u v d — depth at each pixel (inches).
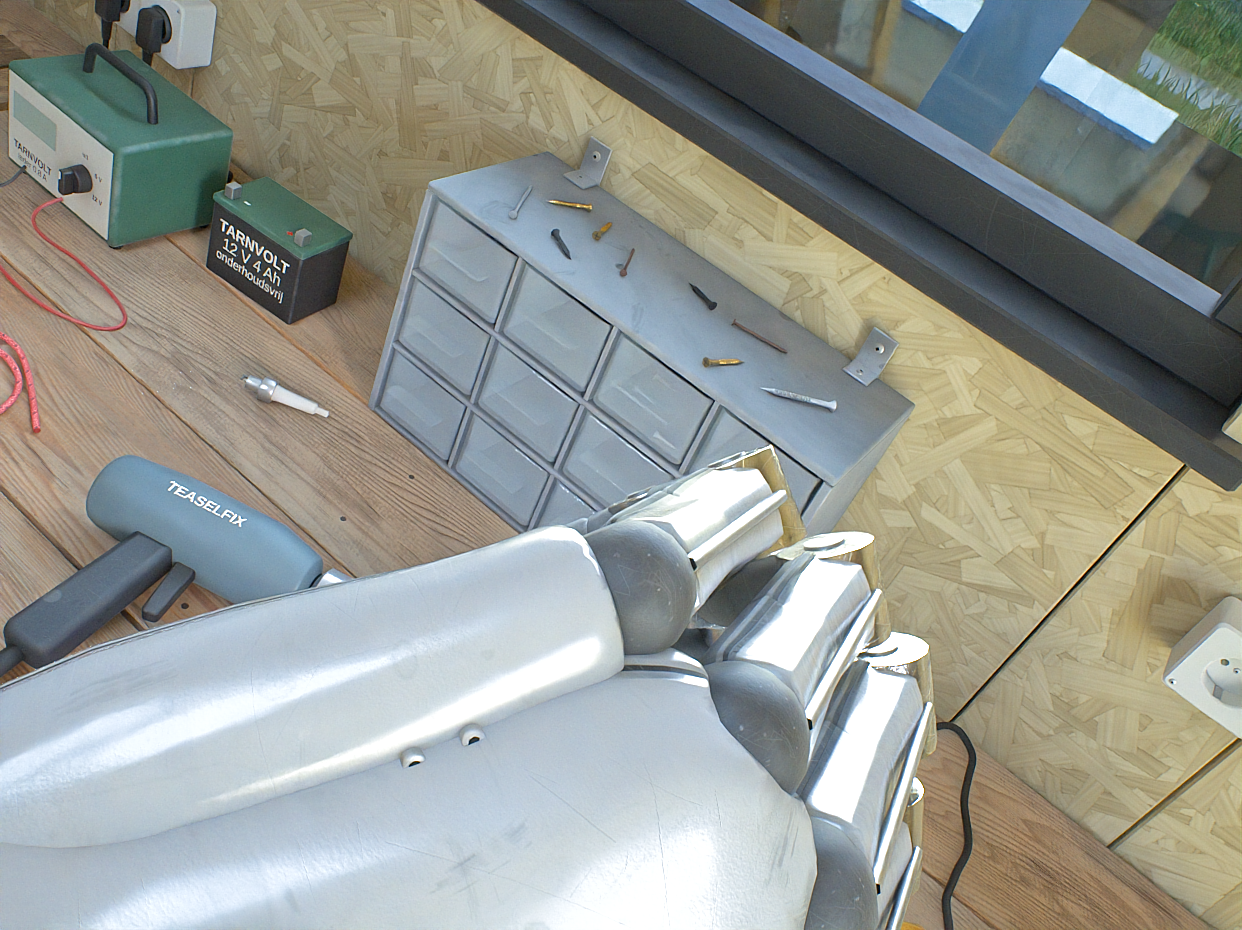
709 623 8.11
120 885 4.01
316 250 39.96
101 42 51.38
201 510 30.05
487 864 4.23
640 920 4.43
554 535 4.77
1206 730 32.91
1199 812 33.99
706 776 4.53
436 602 4.51
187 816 4.17
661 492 5.84
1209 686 30.87
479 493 37.89
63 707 4.21
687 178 36.16
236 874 4.07
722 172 35.34
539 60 37.79
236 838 4.15
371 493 36.40
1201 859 34.52
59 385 35.17
